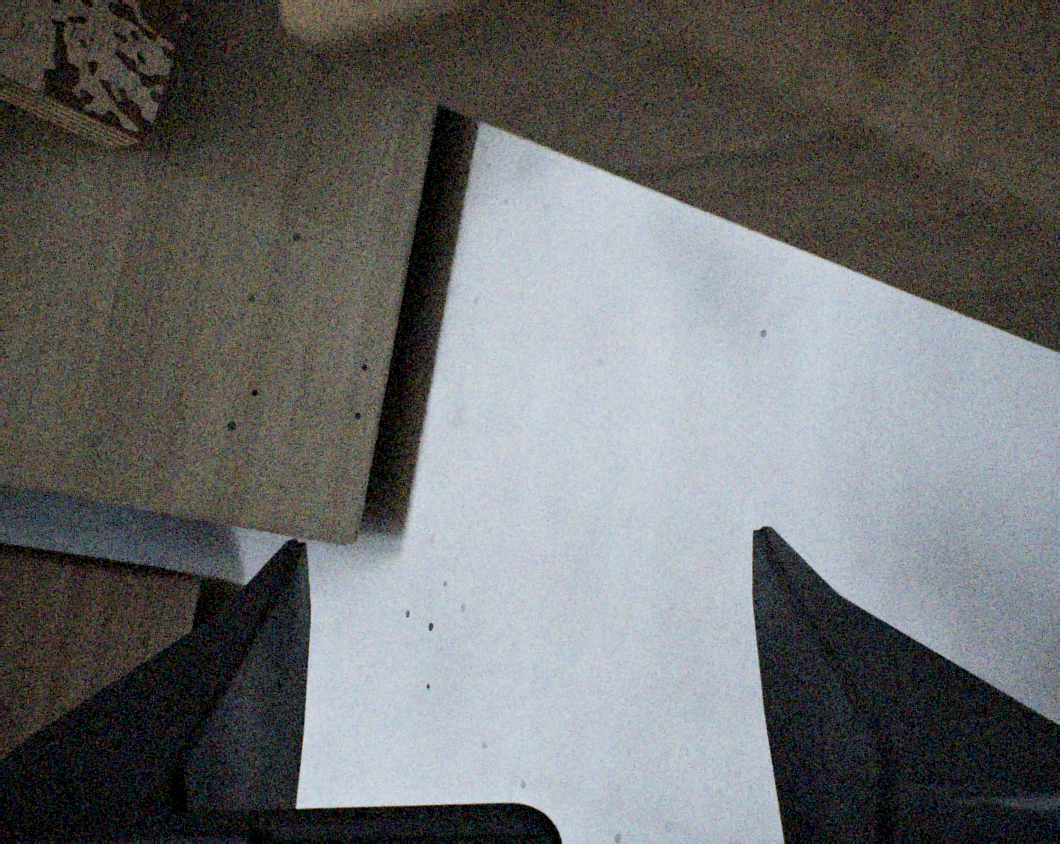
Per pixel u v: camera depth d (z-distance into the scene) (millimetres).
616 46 67
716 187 87
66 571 558
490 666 484
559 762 451
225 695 181
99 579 565
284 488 497
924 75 74
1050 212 83
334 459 509
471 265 535
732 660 408
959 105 76
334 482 509
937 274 97
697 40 67
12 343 443
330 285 506
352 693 538
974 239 88
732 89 70
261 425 492
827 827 188
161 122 469
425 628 513
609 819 431
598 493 462
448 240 549
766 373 420
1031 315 104
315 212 502
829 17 70
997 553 354
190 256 476
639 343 461
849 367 398
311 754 550
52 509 766
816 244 95
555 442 482
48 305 449
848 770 177
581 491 468
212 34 479
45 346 449
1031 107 80
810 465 401
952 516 365
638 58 68
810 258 416
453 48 71
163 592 581
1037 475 350
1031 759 160
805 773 199
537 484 484
